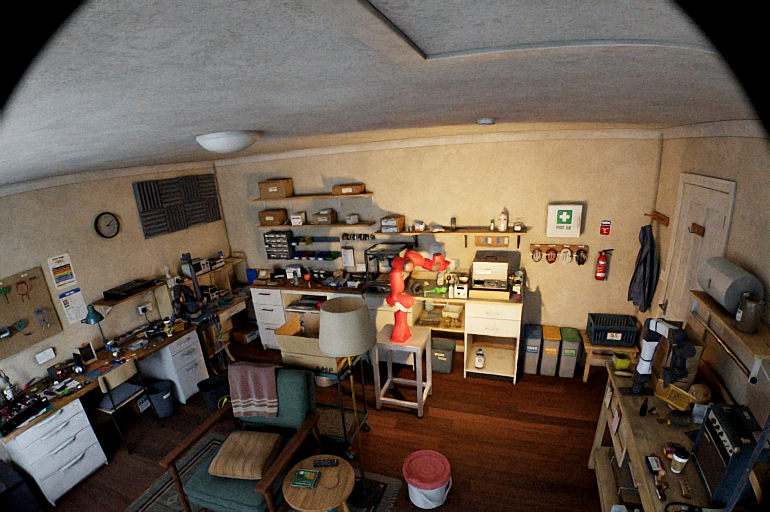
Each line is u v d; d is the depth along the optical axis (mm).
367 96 1164
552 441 2947
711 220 2139
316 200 4371
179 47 524
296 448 2266
